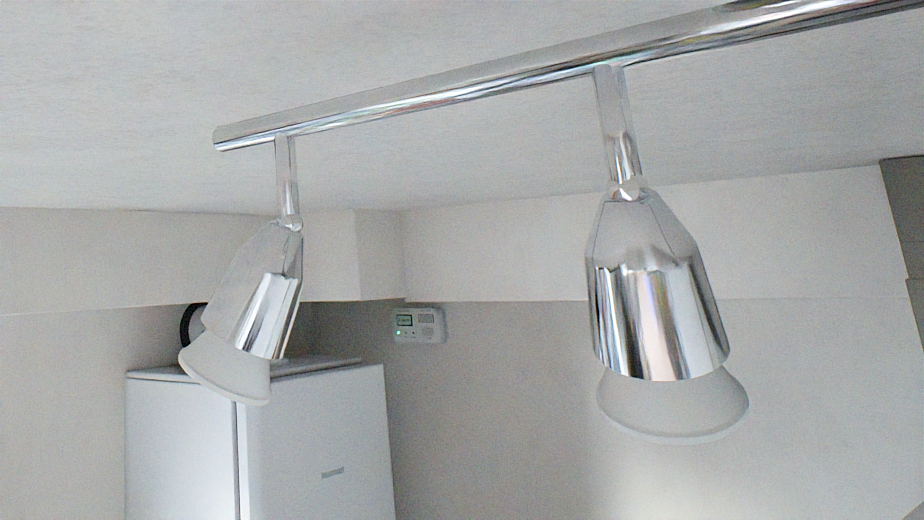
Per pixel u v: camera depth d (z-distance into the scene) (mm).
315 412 1454
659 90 604
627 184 291
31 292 1286
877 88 628
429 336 1733
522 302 1649
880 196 1181
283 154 423
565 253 1471
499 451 1628
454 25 422
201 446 1408
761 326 1368
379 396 1591
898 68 562
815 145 945
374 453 1543
